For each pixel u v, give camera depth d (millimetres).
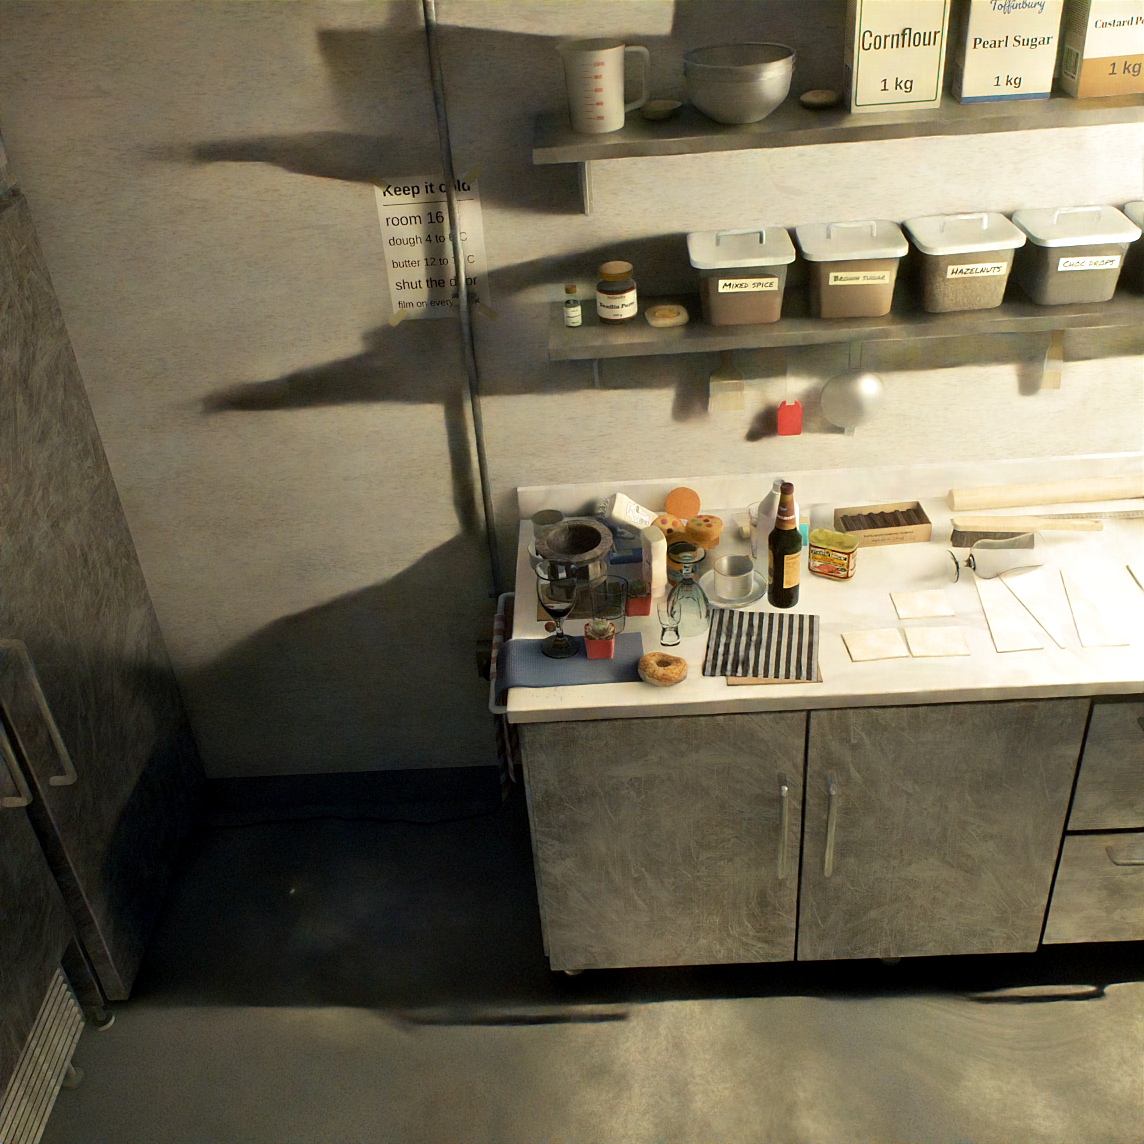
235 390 2723
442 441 2789
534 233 2521
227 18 2299
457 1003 2851
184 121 2404
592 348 2403
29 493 2410
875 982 2818
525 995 2856
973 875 2564
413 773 3355
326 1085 2698
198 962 3002
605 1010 2807
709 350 2403
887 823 2483
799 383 2702
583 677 2370
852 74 2196
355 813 3390
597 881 2584
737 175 2452
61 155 2442
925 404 2727
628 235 2522
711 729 2348
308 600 3037
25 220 2454
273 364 2688
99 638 2697
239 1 2283
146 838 2898
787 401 2691
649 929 2666
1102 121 2157
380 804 3412
